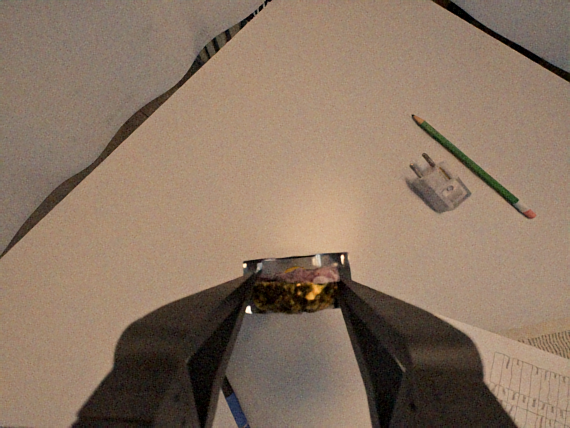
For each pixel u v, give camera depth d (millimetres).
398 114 287
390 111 288
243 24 781
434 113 284
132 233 278
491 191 263
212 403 90
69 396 249
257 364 245
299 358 243
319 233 266
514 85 285
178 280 265
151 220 280
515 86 285
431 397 58
